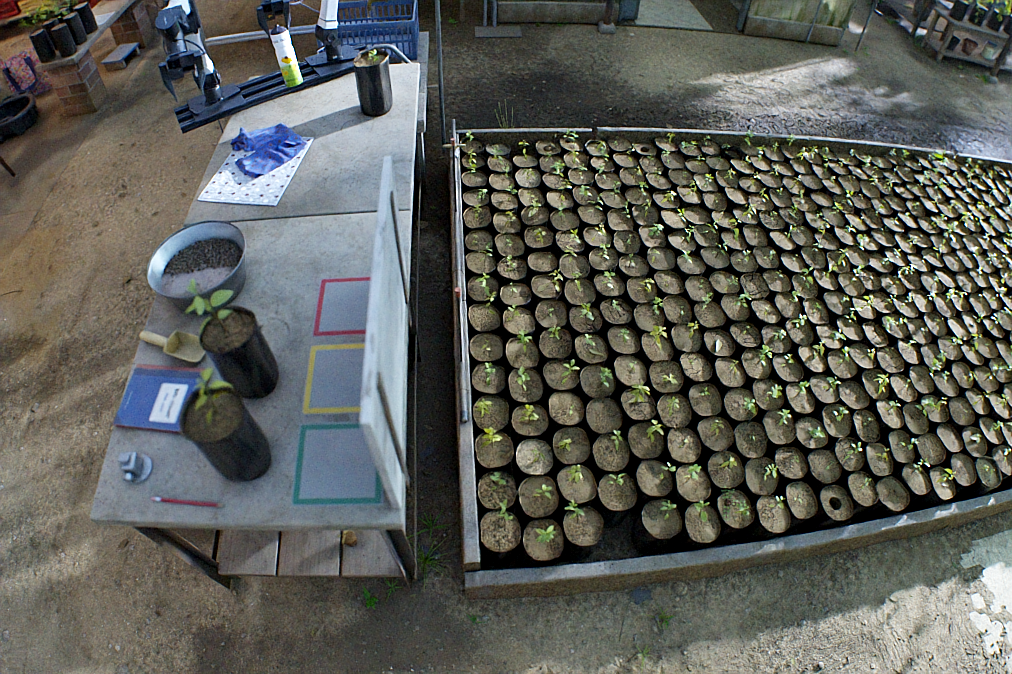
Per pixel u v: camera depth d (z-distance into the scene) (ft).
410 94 6.599
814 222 8.166
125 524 3.540
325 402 4.097
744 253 7.488
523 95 11.224
